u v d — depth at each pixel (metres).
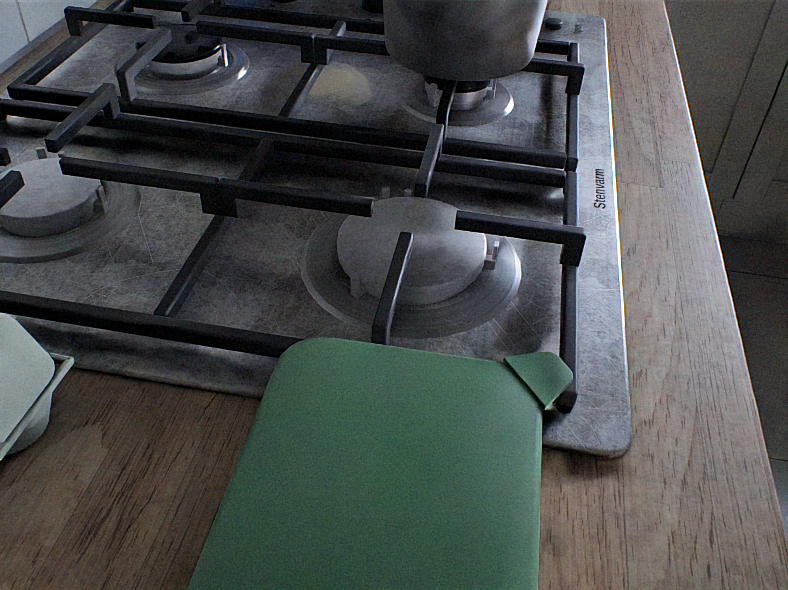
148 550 0.335
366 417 0.308
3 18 0.673
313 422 0.305
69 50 0.673
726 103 1.778
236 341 0.405
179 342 0.424
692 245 0.519
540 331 0.441
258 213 0.519
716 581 0.334
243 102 0.637
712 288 0.485
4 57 0.682
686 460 0.382
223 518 0.271
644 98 0.682
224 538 0.265
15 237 0.489
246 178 0.520
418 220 0.488
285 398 0.314
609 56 0.748
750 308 1.850
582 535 0.348
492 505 0.279
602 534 0.349
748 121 1.788
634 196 0.562
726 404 0.411
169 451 0.375
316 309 0.448
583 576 0.333
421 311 0.444
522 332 0.440
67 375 0.410
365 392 0.318
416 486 0.284
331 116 0.624
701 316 0.464
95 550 0.334
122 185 0.532
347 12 0.793
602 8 0.843
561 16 0.806
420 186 0.478
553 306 0.457
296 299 0.454
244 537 0.265
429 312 0.444
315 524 0.270
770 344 1.757
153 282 0.461
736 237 2.068
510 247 0.495
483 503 0.279
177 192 0.534
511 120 0.630
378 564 0.260
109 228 0.495
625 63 0.737
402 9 0.567
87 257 0.477
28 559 0.330
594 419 0.393
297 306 0.450
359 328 0.437
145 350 0.418
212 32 0.656
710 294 0.480
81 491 0.357
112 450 0.375
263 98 0.644
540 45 0.714
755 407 0.411
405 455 0.294
